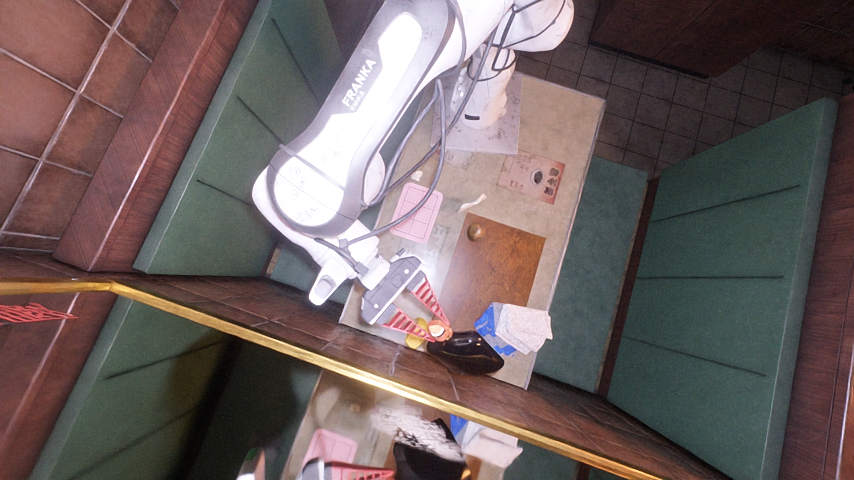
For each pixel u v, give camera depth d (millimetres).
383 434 348
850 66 1812
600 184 1249
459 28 254
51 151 579
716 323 796
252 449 255
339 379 458
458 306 880
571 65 1820
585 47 1837
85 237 586
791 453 611
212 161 733
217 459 233
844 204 660
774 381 643
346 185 271
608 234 1221
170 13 701
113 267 626
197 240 772
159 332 409
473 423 467
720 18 1456
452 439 393
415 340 727
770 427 628
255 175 907
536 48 627
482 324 853
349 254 360
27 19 498
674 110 1785
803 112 767
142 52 673
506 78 741
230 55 731
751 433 651
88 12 566
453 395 600
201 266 818
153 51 693
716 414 727
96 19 580
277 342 507
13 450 188
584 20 1862
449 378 710
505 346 848
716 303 813
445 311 878
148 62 690
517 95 957
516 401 712
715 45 1578
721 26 1487
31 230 590
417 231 907
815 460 577
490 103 831
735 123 1777
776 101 1799
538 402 771
